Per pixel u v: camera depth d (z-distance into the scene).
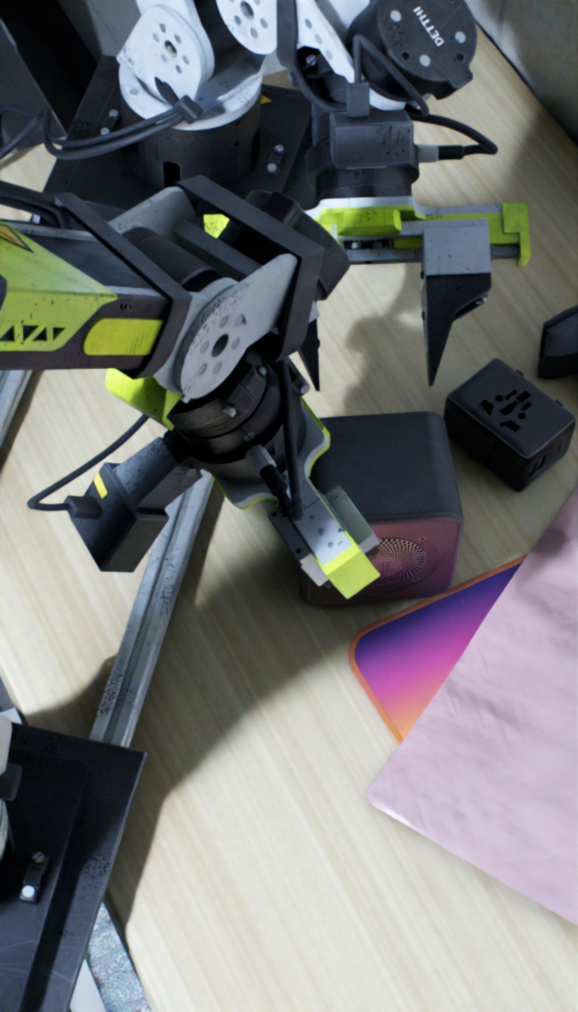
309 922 0.915
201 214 1.150
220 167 1.145
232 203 0.797
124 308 0.671
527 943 0.913
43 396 1.109
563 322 1.090
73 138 1.208
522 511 1.073
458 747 0.963
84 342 0.656
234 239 0.819
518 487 1.075
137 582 1.032
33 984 0.862
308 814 0.950
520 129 1.270
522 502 1.077
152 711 0.982
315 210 0.976
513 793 0.945
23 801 0.903
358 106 0.903
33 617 1.015
